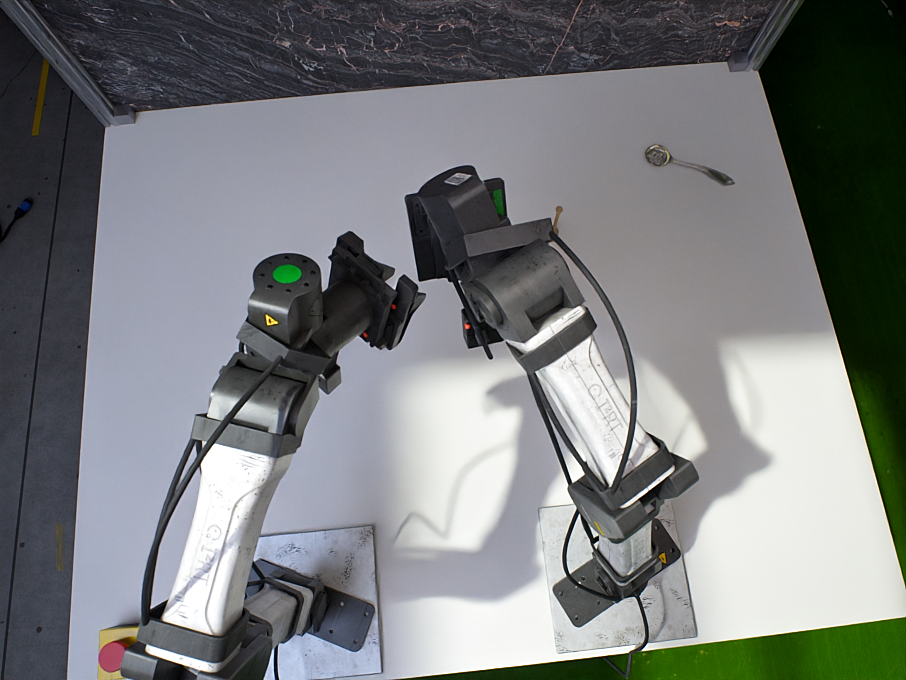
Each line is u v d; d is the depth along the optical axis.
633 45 1.182
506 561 0.974
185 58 1.098
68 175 1.990
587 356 0.537
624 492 0.551
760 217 1.147
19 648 1.584
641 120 1.208
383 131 1.201
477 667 0.930
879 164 1.994
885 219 1.936
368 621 0.929
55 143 2.026
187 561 0.510
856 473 1.011
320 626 0.867
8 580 1.633
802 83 2.086
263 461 0.515
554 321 0.530
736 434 1.031
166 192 1.164
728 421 1.037
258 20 1.035
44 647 1.585
